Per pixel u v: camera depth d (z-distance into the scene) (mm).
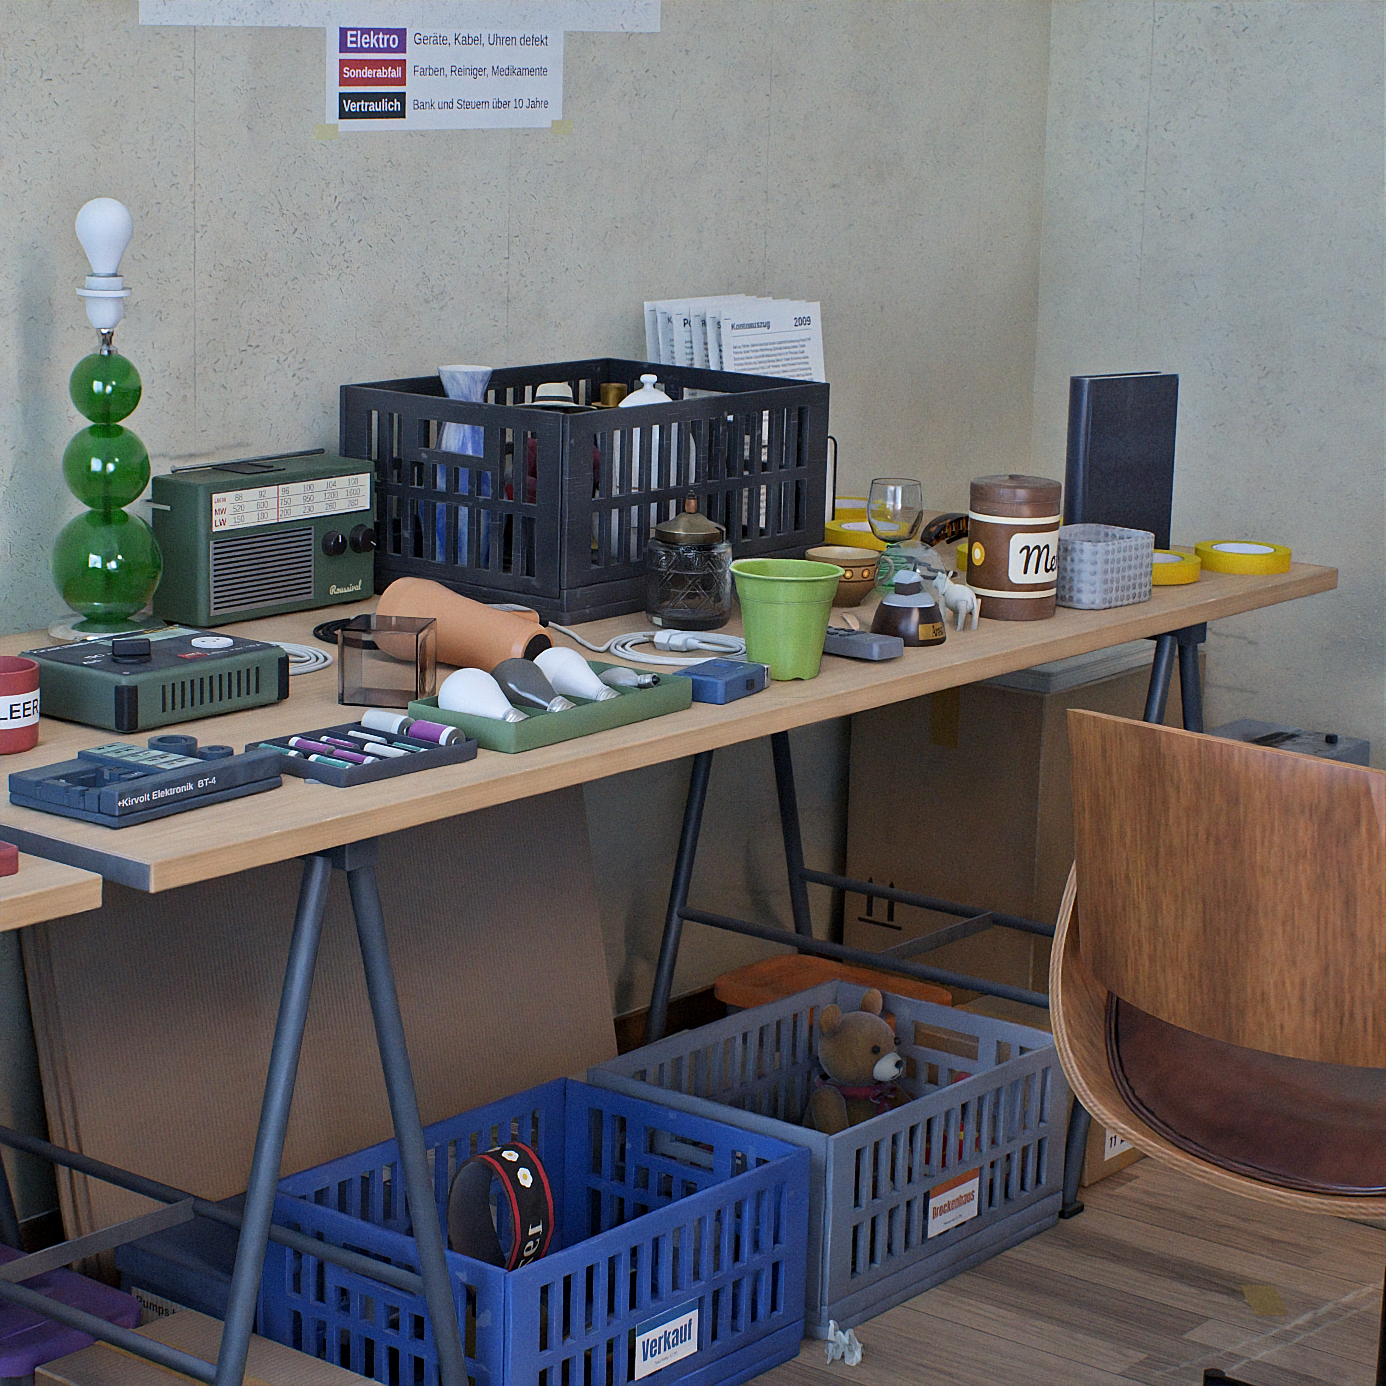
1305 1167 2652
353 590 3650
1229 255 4797
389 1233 3174
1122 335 4932
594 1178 3637
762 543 3819
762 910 4681
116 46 3495
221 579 3484
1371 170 4633
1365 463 4707
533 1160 3190
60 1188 3550
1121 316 4928
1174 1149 2710
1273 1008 2560
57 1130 3548
